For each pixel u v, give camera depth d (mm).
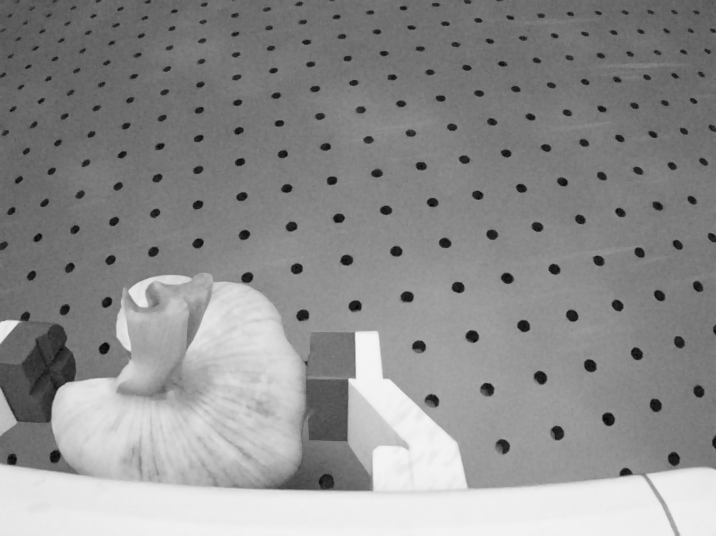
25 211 265
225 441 87
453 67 301
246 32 330
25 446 199
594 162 259
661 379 200
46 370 99
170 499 55
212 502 56
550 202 248
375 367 92
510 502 56
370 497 58
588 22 322
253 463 90
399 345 216
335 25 328
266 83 302
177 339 67
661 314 215
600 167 258
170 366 72
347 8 338
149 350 68
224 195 261
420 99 288
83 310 232
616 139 273
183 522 52
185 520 52
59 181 274
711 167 255
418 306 224
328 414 94
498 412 199
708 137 266
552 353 210
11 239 256
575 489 58
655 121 273
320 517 54
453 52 308
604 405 197
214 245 246
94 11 365
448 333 217
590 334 213
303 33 325
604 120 275
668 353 205
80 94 312
